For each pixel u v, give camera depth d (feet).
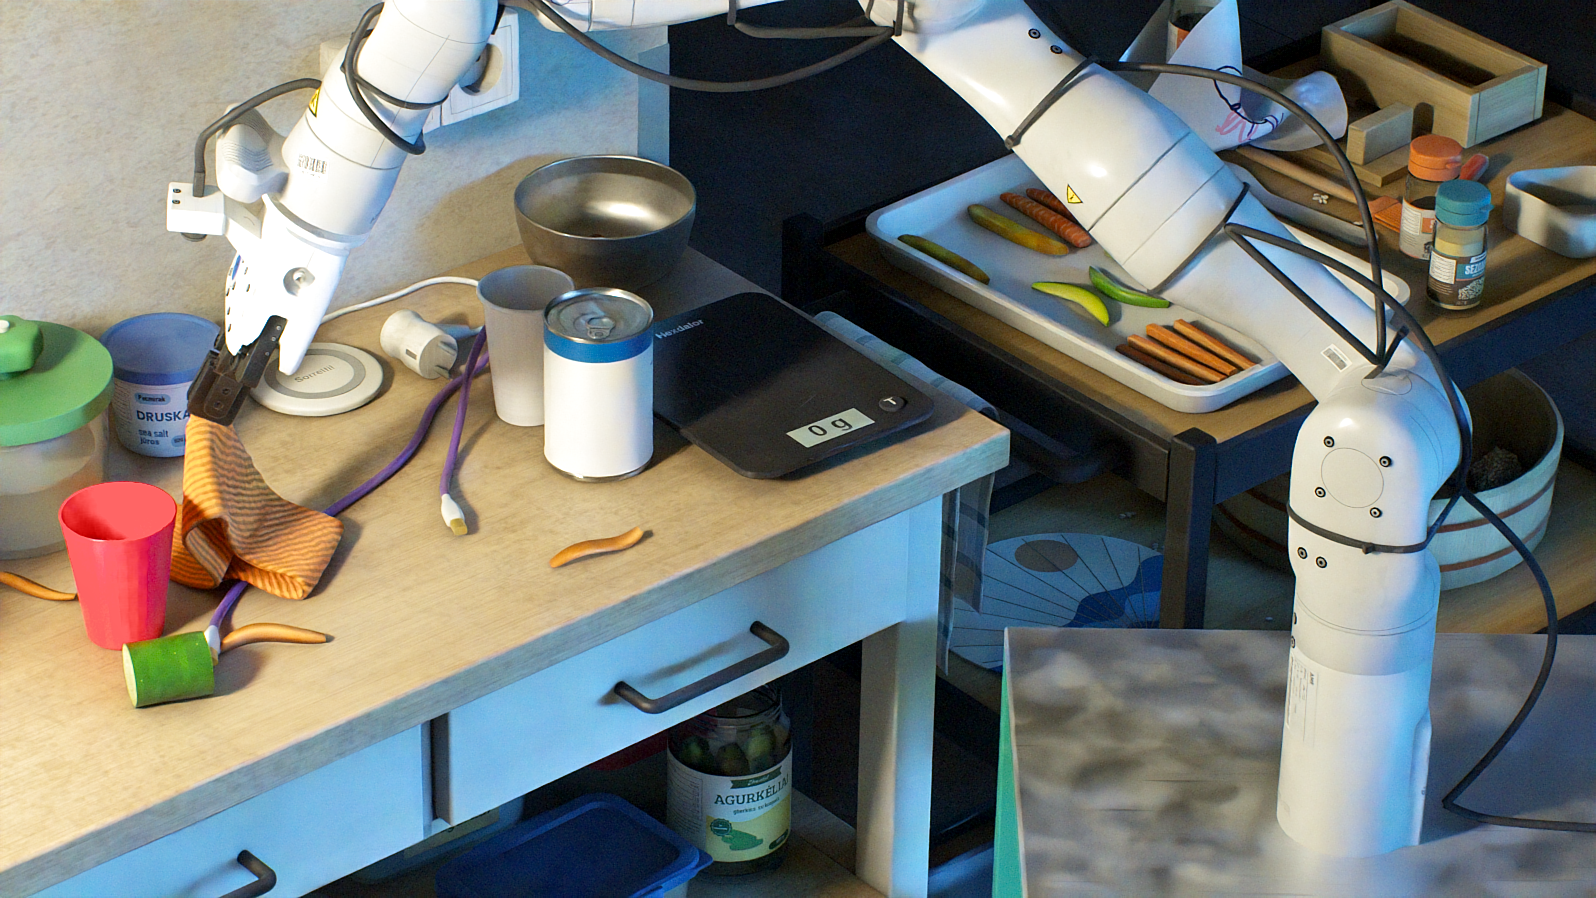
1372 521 9.570
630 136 11.685
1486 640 10.755
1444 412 9.592
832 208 18.017
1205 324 11.698
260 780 9.614
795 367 10.910
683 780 11.246
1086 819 10.106
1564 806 10.179
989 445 10.763
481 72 11.123
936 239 12.069
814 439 10.620
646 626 10.285
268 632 9.935
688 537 10.358
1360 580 9.654
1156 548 12.792
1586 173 12.256
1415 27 12.930
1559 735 10.420
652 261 11.169
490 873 10.999
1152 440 11.128
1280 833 10.073
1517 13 19.663
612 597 10.137
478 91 11.080
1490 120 12.565
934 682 11.111
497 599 10.122
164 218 10.781
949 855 13.346
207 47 10.665
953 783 14.646
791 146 18.472
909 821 11.259
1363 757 9.868
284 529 10.205
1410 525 9.555
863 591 10.736
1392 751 9.877
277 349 11.006
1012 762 10.473
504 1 9.646
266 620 10.033
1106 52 19.266
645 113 11.682
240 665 9.879
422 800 10.110
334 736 9.707
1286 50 13.011
